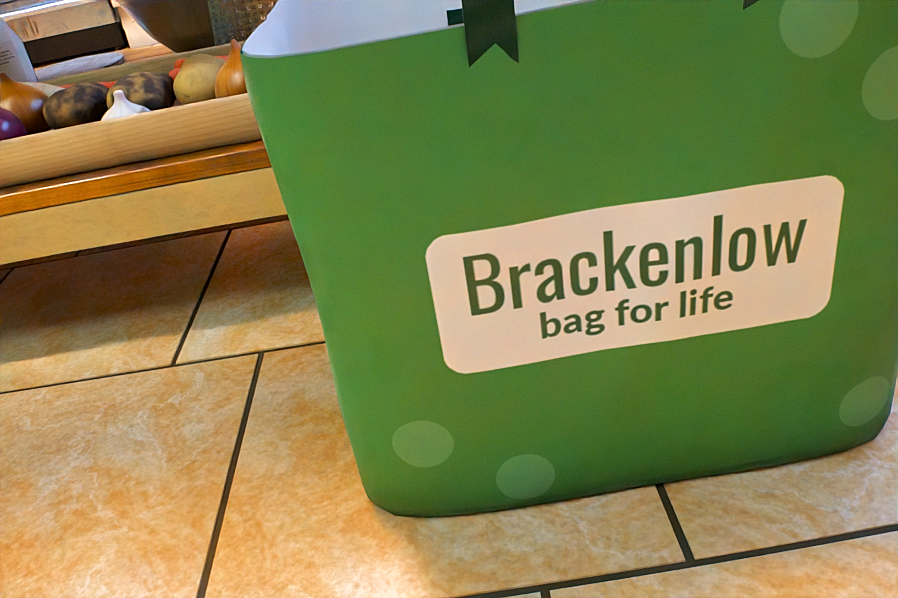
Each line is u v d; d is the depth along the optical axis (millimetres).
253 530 551
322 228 416
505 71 370
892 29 368
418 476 509
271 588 503
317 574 508
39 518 594
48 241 714
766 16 363
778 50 371
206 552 539
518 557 496
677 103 385
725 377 477
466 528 524
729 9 360
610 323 453
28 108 783
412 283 428
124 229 713
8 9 2422
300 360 736
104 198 695
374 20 534
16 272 1034
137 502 594
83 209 699
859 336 470
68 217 702
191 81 773
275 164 406
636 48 369
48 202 693
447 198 402
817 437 511
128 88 760
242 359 753
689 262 431
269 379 716
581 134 390
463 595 478
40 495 618
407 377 464
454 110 379
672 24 363
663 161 400
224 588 508
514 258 422
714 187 409
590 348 461
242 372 733
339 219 411
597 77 376
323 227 415
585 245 425
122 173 684
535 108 381
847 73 378
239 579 513
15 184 702
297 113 380
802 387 487
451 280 428
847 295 451
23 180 700
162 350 790
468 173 395
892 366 494
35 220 702
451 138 387
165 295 899
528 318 445
